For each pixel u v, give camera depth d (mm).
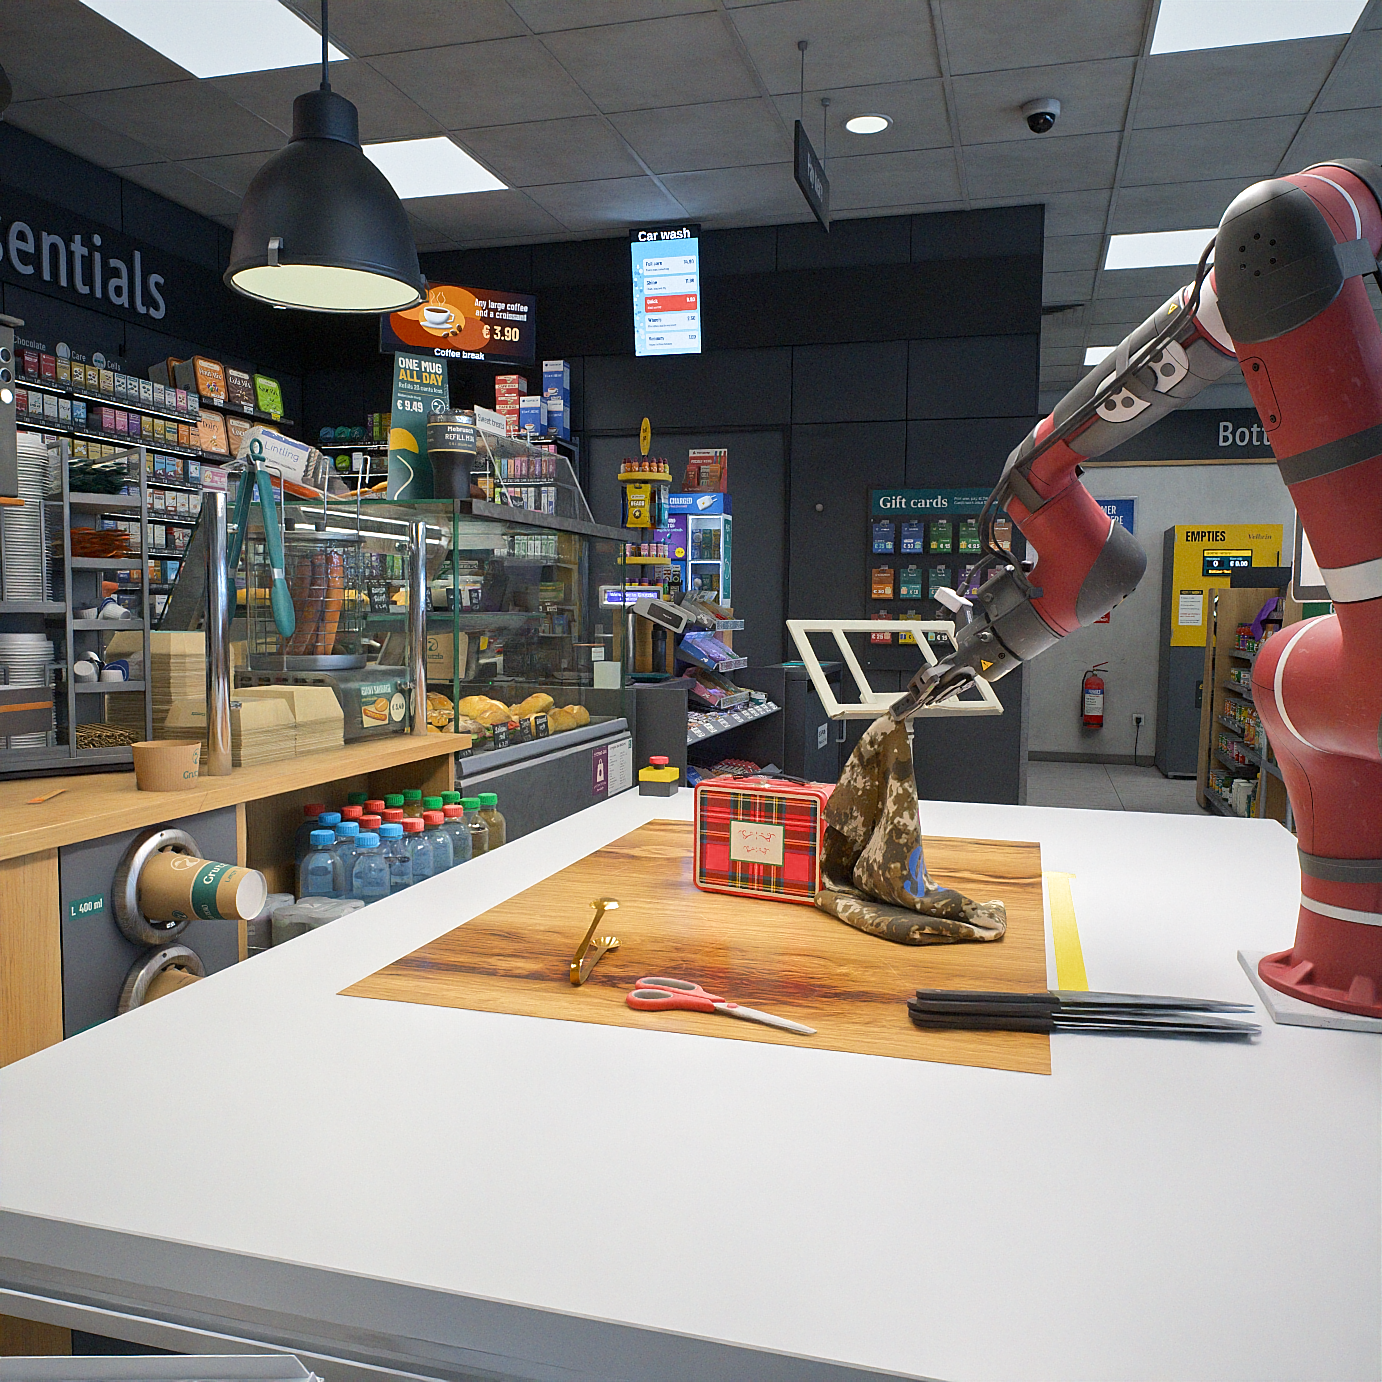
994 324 5099
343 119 2699
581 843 1985
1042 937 1439
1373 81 3852
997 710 3255
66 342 4562
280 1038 1079
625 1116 922
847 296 5262
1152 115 4135
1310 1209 790
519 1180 817
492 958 1327
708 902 1592
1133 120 4179
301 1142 871
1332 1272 714
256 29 3578
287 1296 716
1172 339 1138
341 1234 744
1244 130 4254
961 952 1372
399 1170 829
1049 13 3439
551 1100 950
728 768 4314
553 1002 1182
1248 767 6376
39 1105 929
